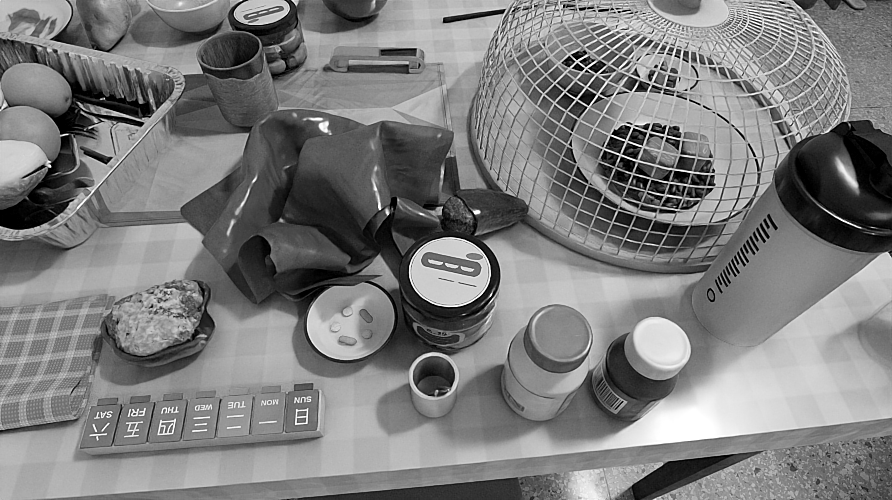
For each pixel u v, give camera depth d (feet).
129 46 2.387
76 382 1.429
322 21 2.520
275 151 1.865
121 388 1.476
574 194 1.922
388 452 1.394
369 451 1.394
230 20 2.070
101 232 1.785
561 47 1.585
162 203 1.857
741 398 1.494
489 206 1.712
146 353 1.396
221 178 1.929
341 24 2.508
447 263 1.438
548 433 1.430
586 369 1.278
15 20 2.464
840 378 1.533
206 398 1.393
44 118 1.848
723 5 1.643
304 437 1.400
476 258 1.449
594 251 1.735
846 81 1.647
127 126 2.075
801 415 1.468
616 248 1.787
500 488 2.230
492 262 1.443
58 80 1.990
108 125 2.078
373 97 2.201
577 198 1.911
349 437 1.414
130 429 1.342
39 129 1.815
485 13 2.553
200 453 1.381
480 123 1.950
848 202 1.071
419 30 2.490
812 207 1.110
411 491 2.217
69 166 1.949
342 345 1.543
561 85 2.169
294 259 1.471
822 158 1.113
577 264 1.747
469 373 1.524
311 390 1.412
